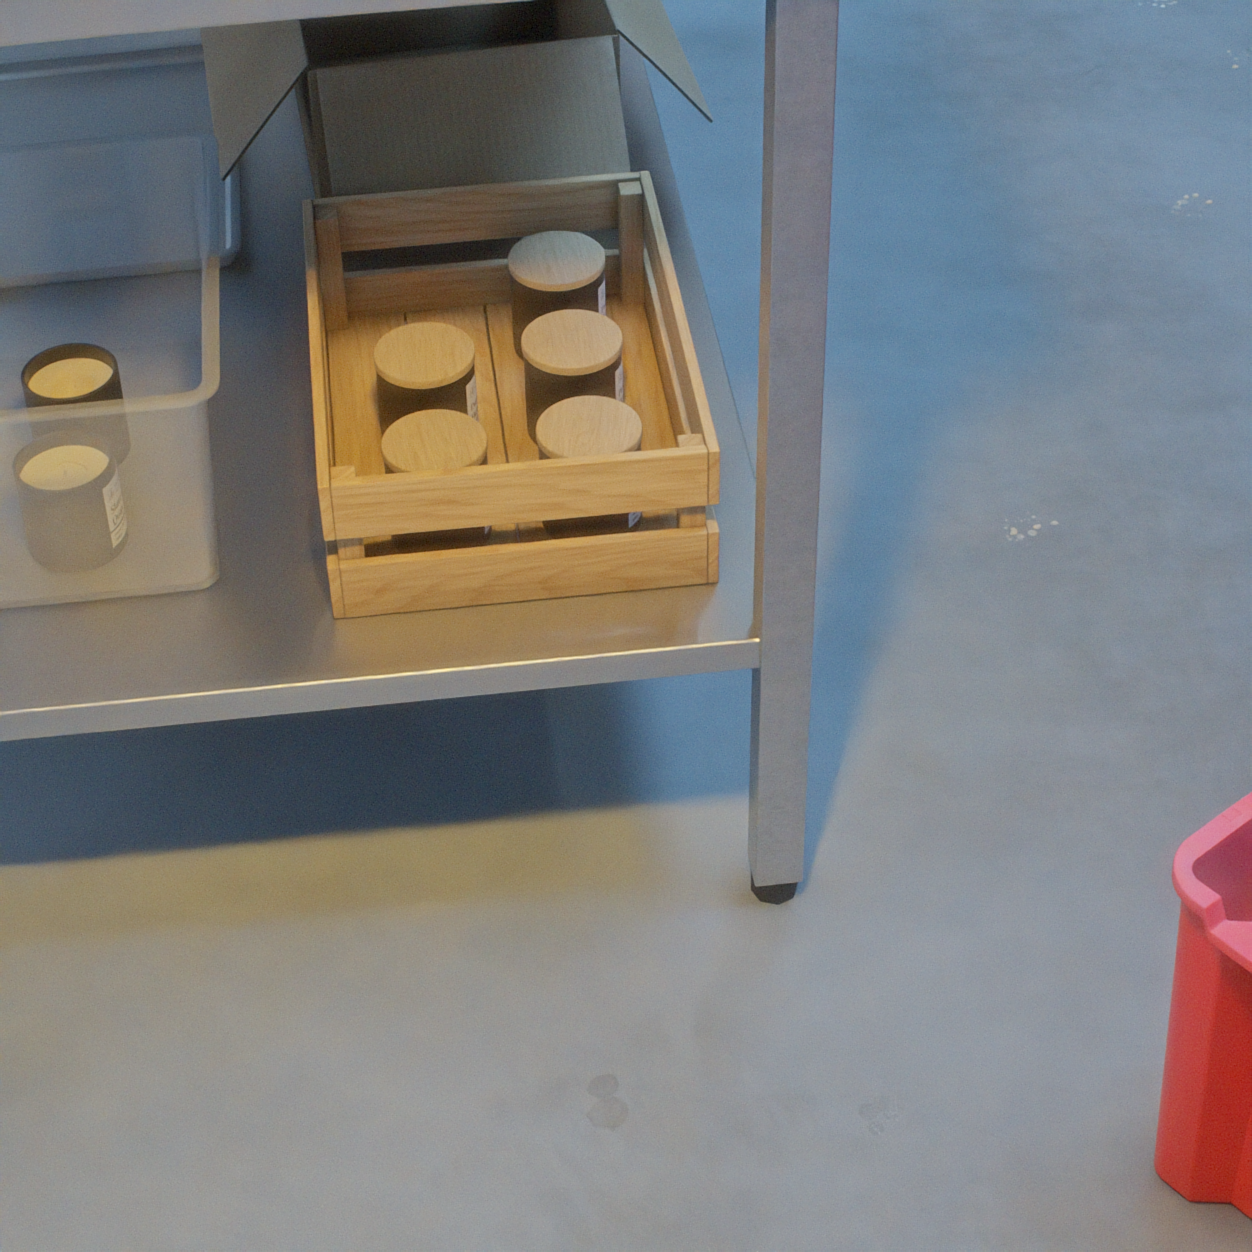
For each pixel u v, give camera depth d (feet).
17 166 8.153
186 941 6.971
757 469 6.175
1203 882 5.740
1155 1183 6.337
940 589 8.029
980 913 7.021
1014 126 10.108
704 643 6.431
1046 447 8.561
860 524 8.269
